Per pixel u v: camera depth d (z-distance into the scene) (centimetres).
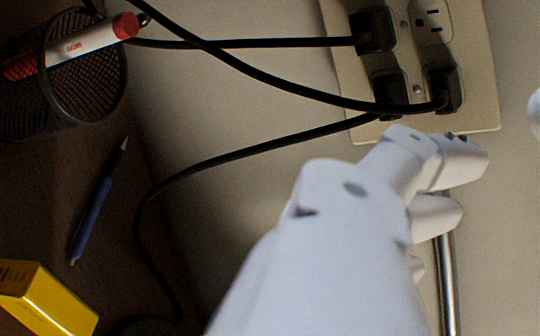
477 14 31.4
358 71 36.5
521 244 40.1
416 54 34.3
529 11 33.3
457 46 32.9
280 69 43.6
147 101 50.6
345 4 35.0
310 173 7.3
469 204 40.9
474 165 12.8
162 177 53.3
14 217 36.7
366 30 31.3
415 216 13.0
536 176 37.6
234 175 49.5
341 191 7.1
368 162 9.3
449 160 11.7
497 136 38.0
